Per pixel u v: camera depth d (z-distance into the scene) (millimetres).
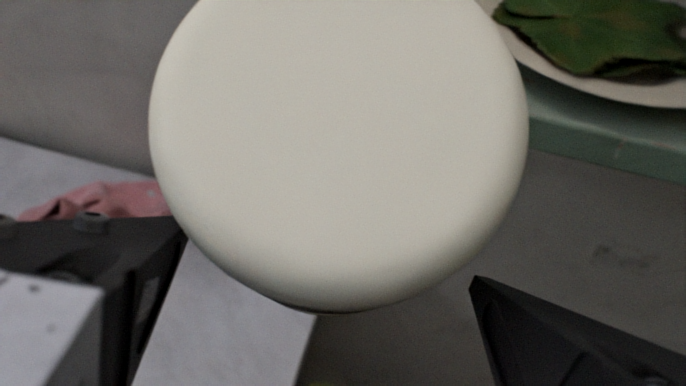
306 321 549
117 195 634
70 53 578
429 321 787
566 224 583
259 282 91
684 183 290
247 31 96
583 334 99
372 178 91
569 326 103
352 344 895
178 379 490
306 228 89
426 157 92
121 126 643
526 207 579
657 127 289
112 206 569
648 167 288
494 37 99
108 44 556
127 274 76
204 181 90
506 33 311
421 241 89
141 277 82
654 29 309
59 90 624
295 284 89
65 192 631
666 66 299
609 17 320
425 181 91
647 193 527
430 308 762
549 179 544
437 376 903
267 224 89
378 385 977
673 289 615
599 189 538
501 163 93
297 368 513
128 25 533
